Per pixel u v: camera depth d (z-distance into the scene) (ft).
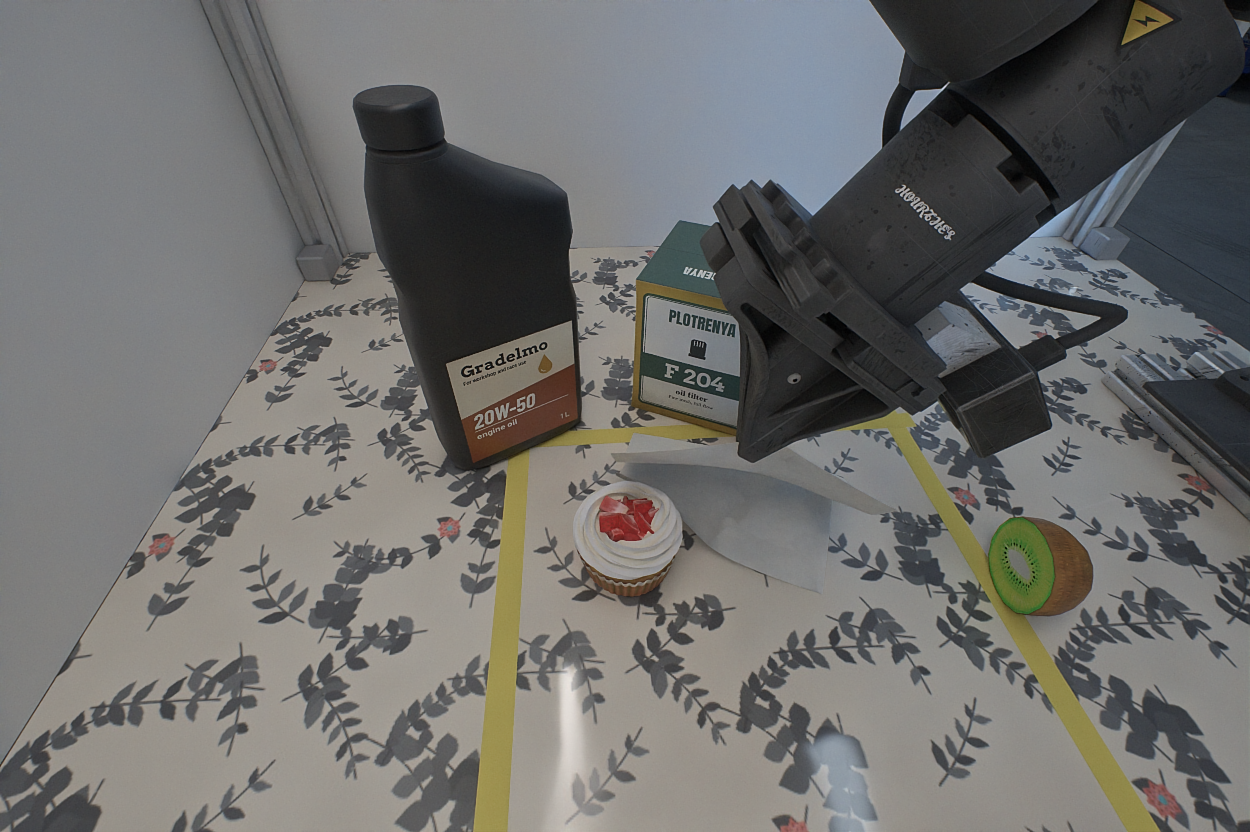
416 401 1.466
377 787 0.849
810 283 0.550
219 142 1.462
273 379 1.517
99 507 1.053
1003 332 1.746
